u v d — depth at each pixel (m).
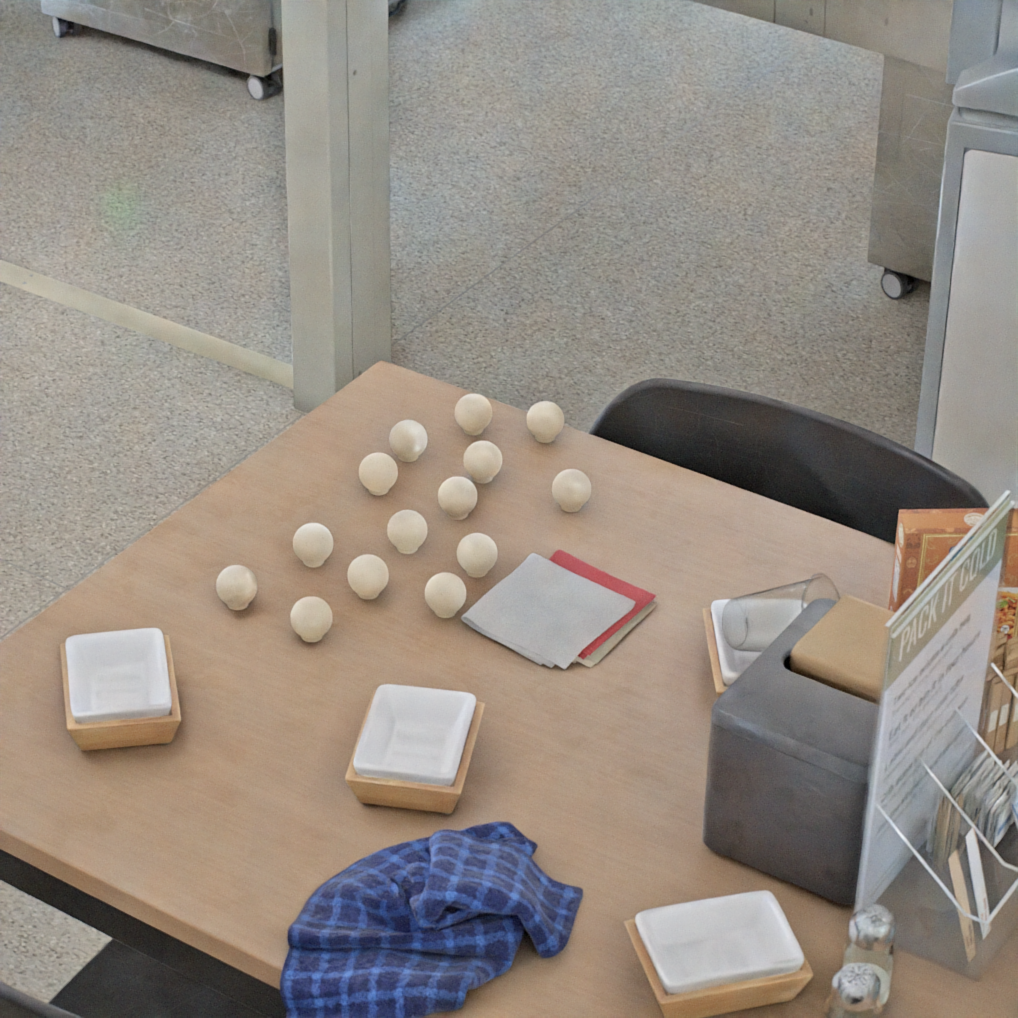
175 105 5.111
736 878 2.253
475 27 5.397
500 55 5.288
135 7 5.176
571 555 2.607
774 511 2.694
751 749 2.194
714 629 2.478
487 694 2.457
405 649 2.511
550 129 5.023
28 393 4.272
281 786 2.351
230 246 4.659
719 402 2.772
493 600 2.543
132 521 3.983
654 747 2.395
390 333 4.244
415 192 4.819
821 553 2.635
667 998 2.085
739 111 5.089
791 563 2.622
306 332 4.136
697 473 2.750
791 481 2.766
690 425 2.794
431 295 4.520
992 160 3.156
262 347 4.384
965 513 2.463
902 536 2.454
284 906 2.226
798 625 2.289
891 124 4.341
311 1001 2.146
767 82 5.194
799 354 4.367
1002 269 3.227
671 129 5.025
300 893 2.239
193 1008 2.527
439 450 2.784
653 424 2.806
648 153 4.945
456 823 2.312
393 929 2.187
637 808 2.327
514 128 5.026
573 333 4.420
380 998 2.120
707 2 4.401
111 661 2.450
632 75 5.216
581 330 4.427
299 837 2.297
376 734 2.346
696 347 4.384
